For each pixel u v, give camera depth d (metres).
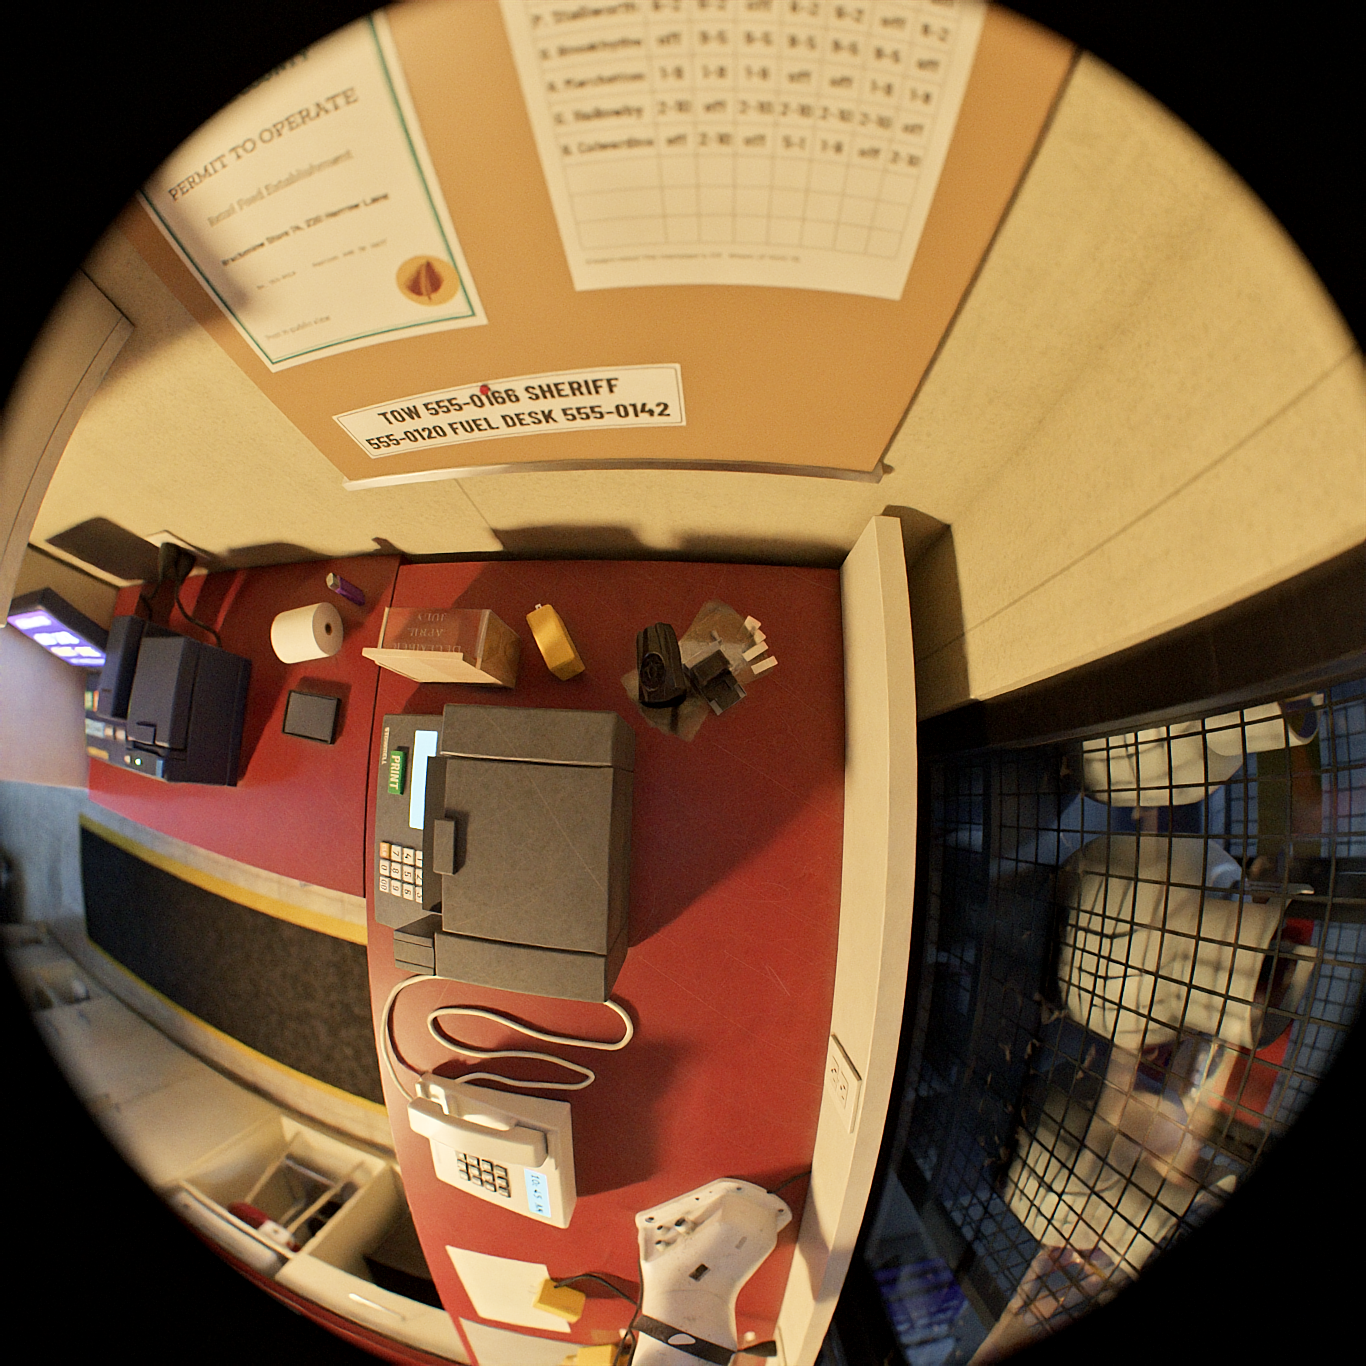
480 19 0.071
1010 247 0.190
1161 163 0.089
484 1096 0.465
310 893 1.385
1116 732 0.364
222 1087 1.030
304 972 1.312
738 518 0.558
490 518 0.560
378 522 0.550
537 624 0.550
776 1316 0.386
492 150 0.146
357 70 0.076
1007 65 0.076
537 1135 0.413
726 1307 0.288
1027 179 0.142
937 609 0.572
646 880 0.553
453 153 0.142
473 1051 0.499
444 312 0.251
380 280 0.213
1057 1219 0.315
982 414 0.345
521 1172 0.417
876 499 0.497
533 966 0.394
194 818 0.553
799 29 0.086
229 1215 0.472
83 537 0.424
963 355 0.288
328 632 0.580
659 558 0.670
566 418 0.372
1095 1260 0.895
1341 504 0.089
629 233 0.208
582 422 0.378
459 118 0.123
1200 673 0.211
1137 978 0.389
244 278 0.172
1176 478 0.202
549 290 0.246
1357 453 0.072
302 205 0.141
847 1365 0.292
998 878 0.682
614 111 0.133
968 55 0.078
